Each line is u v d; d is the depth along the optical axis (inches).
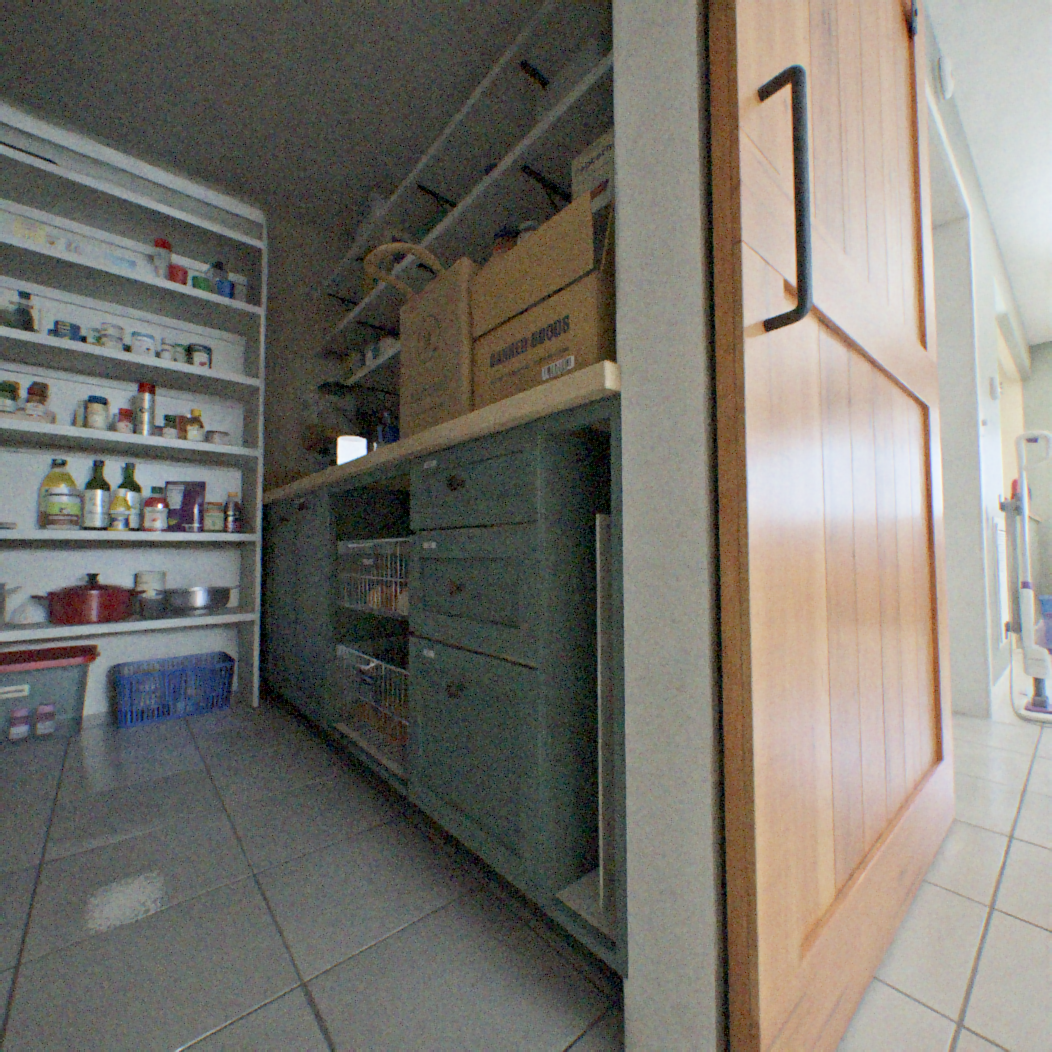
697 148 22.84
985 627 75.50
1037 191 94.91
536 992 28.51
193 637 87.55
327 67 70.12
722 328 21.58
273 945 32.00
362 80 72.07
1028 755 61.12
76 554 77.84
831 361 29.30
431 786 40.47
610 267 29.35
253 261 89.30
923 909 34.99
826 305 27.68
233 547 91.41
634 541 25.02
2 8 62.38
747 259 21.22
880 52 39.77
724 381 21.44
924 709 41.72
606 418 26.95
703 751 21.84
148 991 28.67
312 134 81.35
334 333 92.16
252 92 73.89
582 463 32.86
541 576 30.46
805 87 21.14
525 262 33.42
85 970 30.13
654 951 23.49
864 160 35.62
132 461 82.18
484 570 35.53
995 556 86.83
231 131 80.71
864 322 32.47
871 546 33.31
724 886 22.03
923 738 41.12
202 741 66.69
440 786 39.39
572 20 48.98
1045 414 163.31
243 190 93.87
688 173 23.17
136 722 72.55
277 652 78.31
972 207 84.64
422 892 36.93
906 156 44.73
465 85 72.91
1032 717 73.37
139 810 48.86
